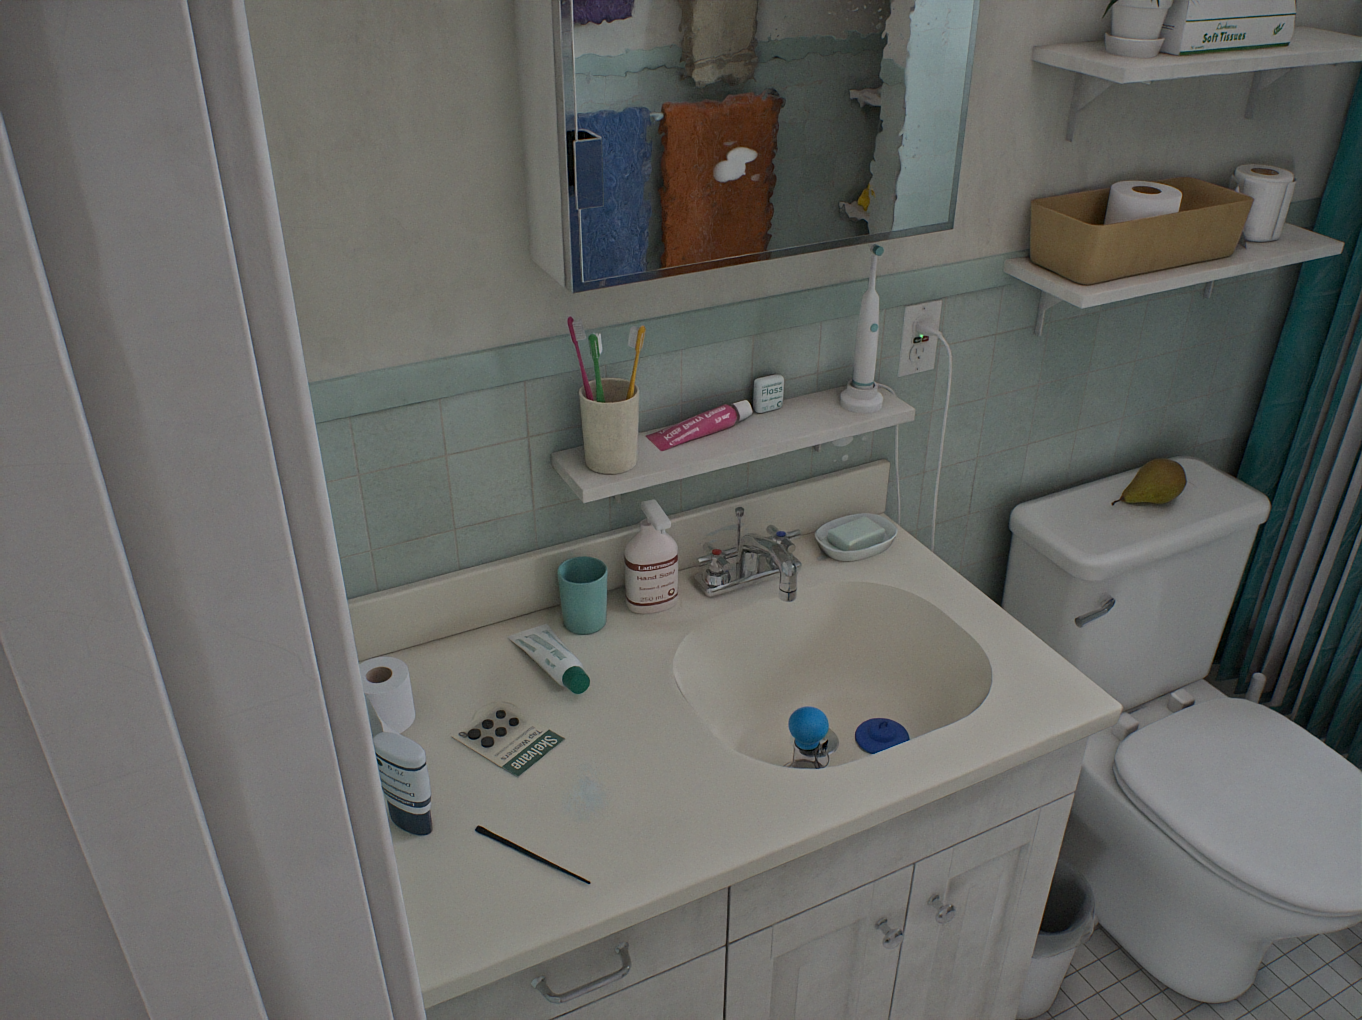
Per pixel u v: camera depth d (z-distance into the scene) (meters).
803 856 1.312
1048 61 1.518
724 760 1.332
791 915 1.358
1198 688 2.110
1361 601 2.052
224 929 0.324
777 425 1.553
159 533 0.272
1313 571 2.169
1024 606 1.940
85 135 0.226
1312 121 1.871
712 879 1.189
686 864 1.199
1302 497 2.116
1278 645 2.251
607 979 1.198
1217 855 1.715
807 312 1.564
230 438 0.269
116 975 0.327
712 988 1.355
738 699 1.606
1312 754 1.891
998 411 1.838
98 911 0.314
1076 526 1.862
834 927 1.416
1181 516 1.891
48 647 0.261
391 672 1.362
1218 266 1.676
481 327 1.360
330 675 0.330
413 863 1.197
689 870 1.193
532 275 1.358
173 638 0.287
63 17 0.215
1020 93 1.565
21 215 0.218
